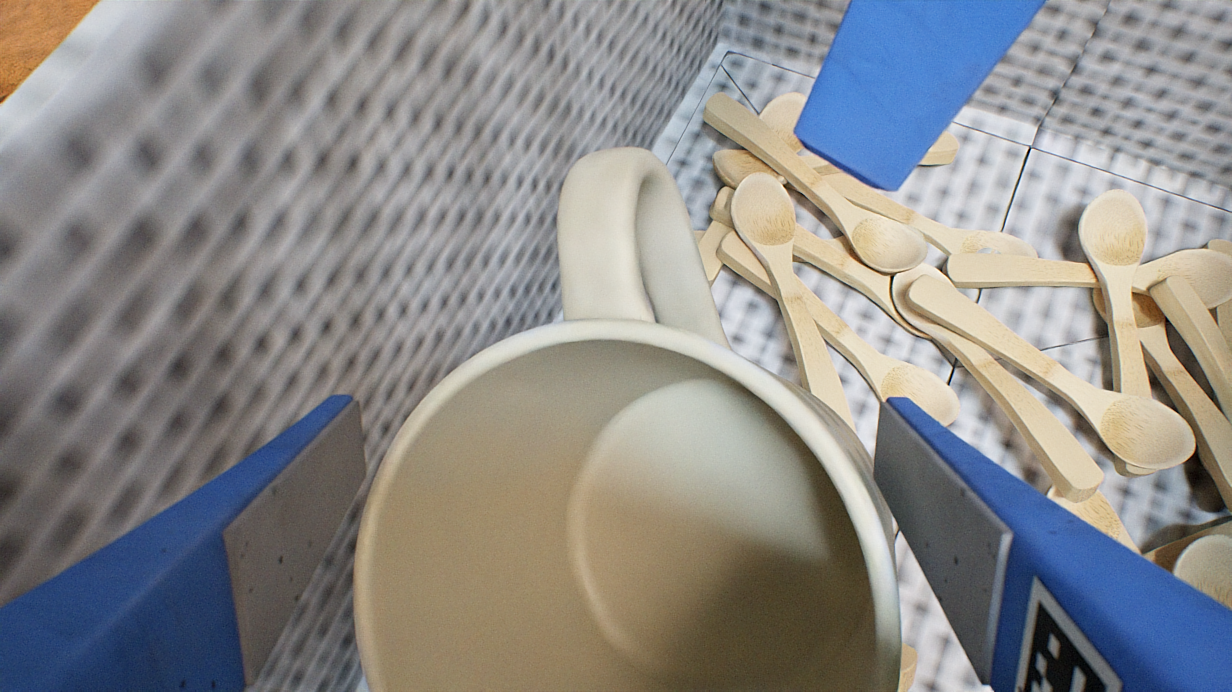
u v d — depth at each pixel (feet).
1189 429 0.815
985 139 1.035
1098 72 0.909
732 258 0.900
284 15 0.358
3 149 0.260
